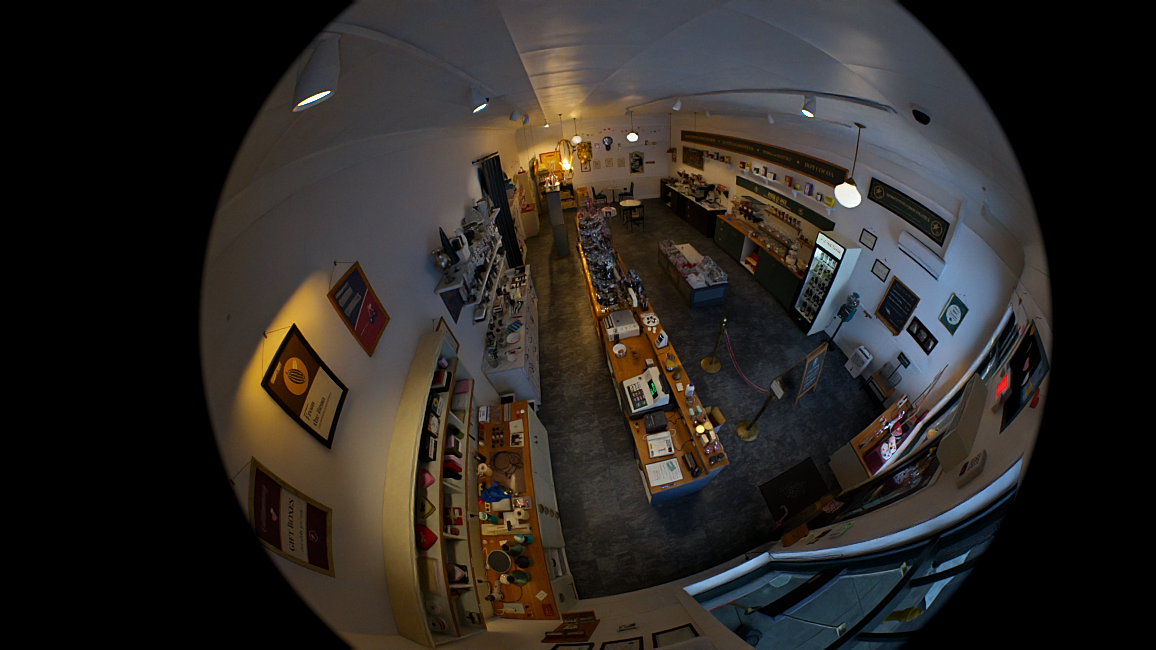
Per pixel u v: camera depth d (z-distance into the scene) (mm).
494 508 1734
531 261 6705
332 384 709
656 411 2392
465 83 763
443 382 1671
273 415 273
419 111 902
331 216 722
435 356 1572
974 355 1153
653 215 8764
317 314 665
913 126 496
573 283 5775
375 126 704
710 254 6535
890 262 2557
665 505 2504
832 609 970
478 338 2967
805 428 2981
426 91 643
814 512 2099
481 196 3686
